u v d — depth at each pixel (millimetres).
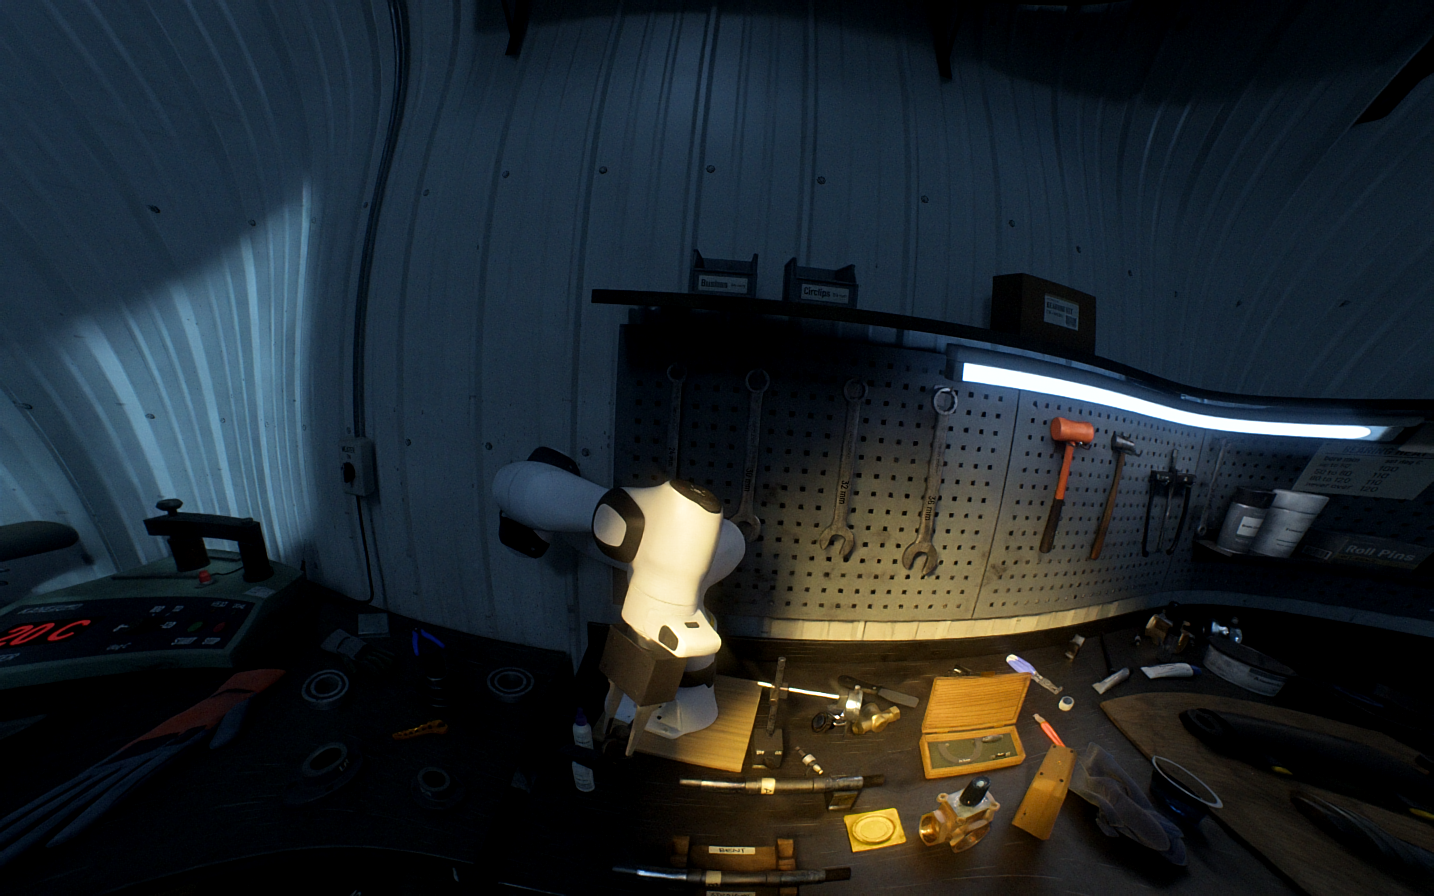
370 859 999
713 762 872
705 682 952
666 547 627
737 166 1032
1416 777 771
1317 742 779
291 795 608
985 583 1178
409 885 957
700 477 1125
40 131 1003
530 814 672
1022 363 874
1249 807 689
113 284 1080
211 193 1016
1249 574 1191
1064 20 893
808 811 757
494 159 1008
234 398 1155
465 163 1020
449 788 674
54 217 1042
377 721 807
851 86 979
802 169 1026
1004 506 1133
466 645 1187
